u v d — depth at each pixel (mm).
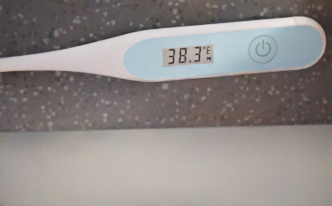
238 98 289
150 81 273
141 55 269
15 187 64
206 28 270
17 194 63
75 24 272
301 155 71
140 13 273
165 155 72
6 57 272
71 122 282
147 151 73
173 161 70
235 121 291
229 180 65
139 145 75
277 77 288
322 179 65
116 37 270
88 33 273
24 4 267
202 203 60
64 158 71
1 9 266
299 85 290
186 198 61
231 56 273
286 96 291
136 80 273
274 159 70
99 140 77
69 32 272
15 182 65
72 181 65
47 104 279
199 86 285
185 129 80
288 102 292
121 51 268
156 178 66
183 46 270
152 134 78
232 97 288
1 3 266
